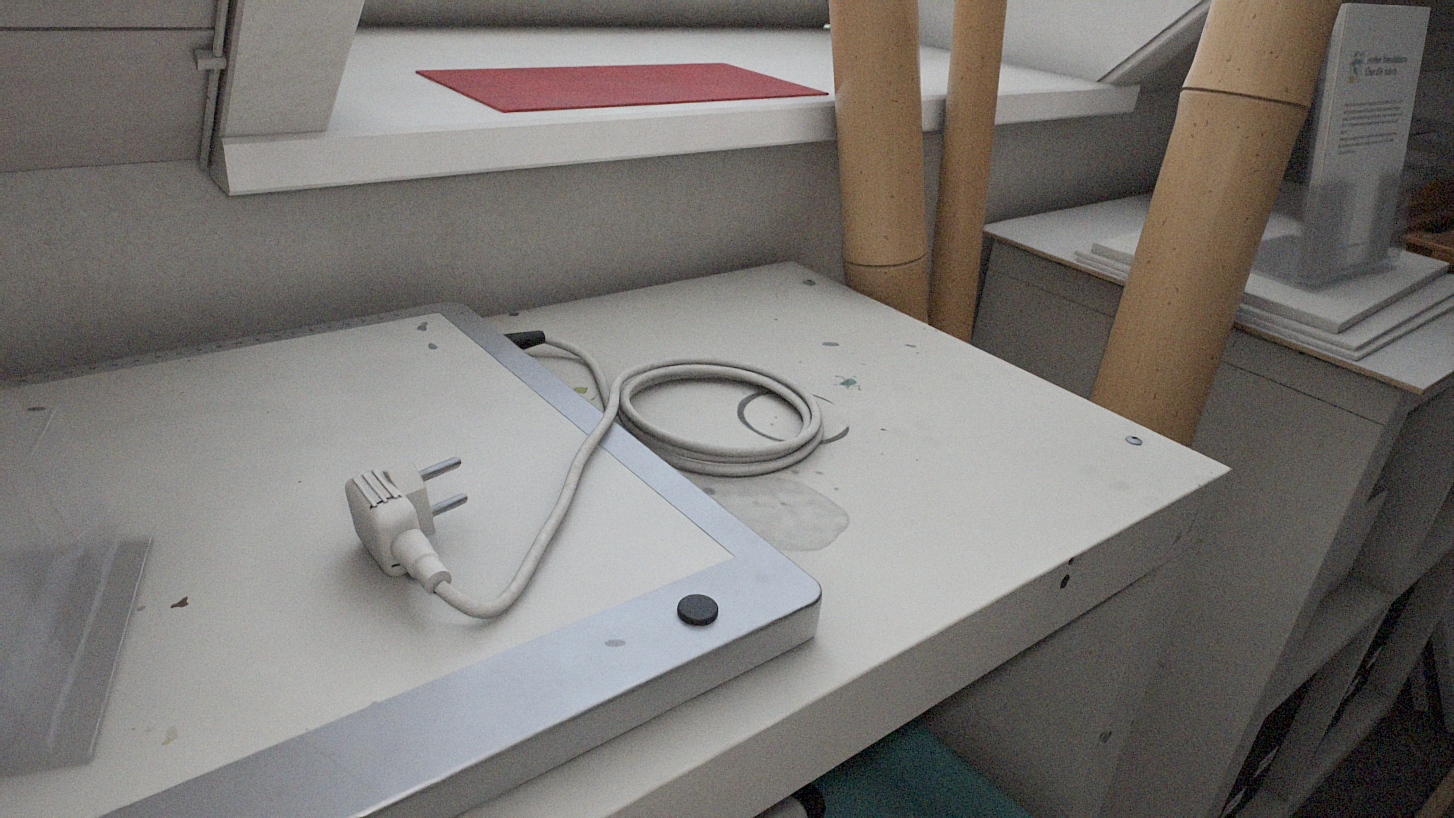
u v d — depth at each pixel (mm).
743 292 750
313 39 454
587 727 329
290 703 316
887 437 564
